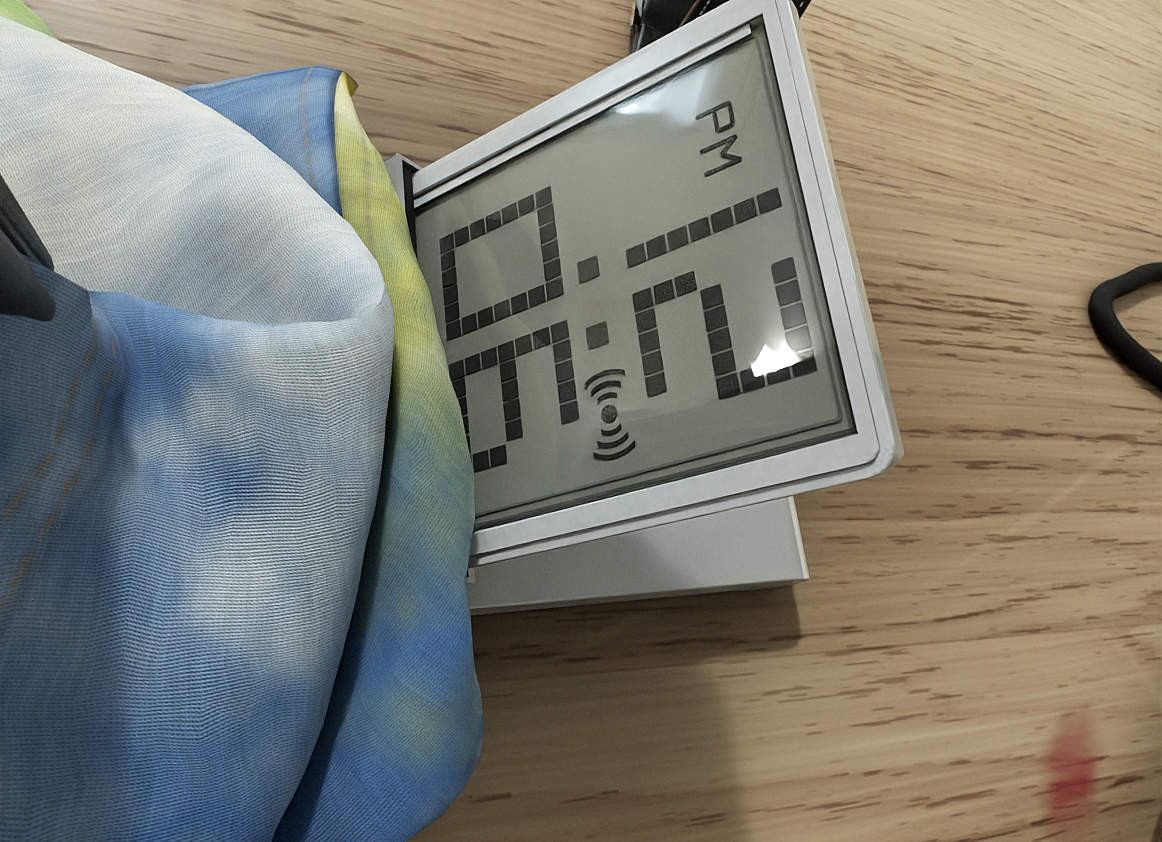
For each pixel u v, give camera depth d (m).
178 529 0.088
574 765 0.139
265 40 0.160
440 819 0.128
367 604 0.095
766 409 0.087
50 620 0.079
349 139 0.115
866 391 0.081
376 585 0.095
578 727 0.142
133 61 0.148
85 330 0.081
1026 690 0.186
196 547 0.088
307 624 0.087
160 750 0.083
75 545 0.082
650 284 0.098
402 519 0.093
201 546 0.088
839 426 0.083
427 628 0.092
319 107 0.118
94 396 0.084
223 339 0.089
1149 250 0.268
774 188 0.092
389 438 0.096
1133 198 0.275
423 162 0.166
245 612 0.086
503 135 0.114
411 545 0.092
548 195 0.109
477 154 0.116
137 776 0.082
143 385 0.091
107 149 0.105
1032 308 0.233
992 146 0.250
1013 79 0.268
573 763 0.139
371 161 0.114
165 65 0.150
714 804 0.147
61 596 0.080
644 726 0.146
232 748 0.085
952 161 0.240
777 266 0.090
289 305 0.102
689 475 0.091
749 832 0.148
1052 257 0.245
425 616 0.092
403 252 0.105
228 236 0.104
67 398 0.080
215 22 0.157
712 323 0.093
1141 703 0.199
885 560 0.181
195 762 0.084
